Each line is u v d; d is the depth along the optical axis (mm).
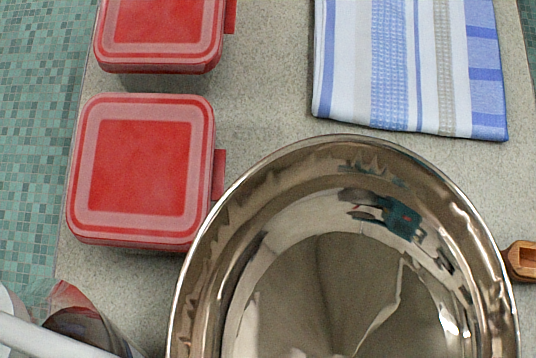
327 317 388
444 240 367
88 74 590
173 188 466
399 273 383
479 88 557
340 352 387
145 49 508
